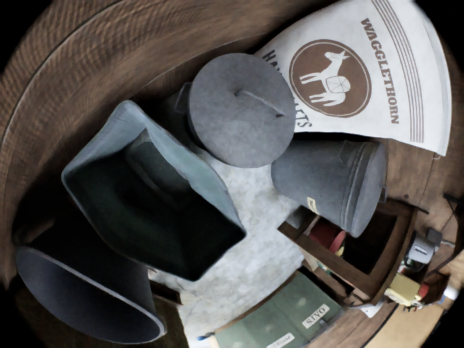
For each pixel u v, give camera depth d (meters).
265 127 0.346
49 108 0.069
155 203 0.578
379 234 0.803
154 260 0.284
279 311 1.087
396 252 0.358
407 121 0.161
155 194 0.624
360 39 0.127
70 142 0.178
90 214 0.194
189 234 0.512
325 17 0.148
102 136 0.191
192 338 1.110
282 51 0.313
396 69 0.107
